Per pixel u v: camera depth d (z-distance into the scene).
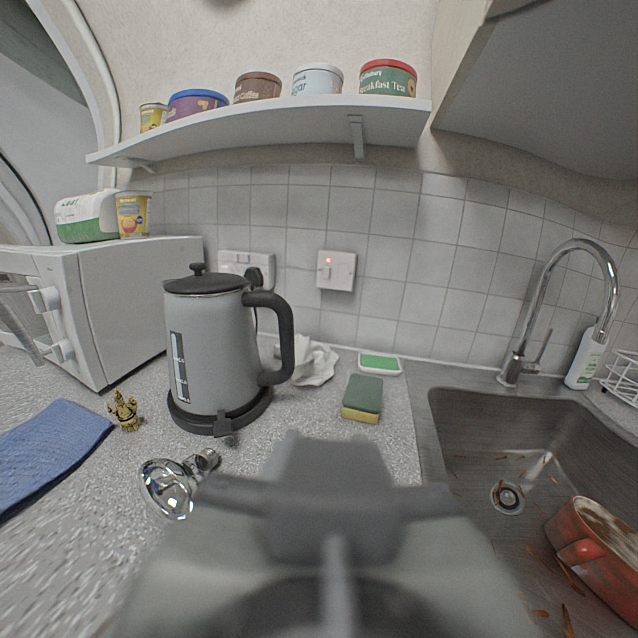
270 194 0.507
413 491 0.074
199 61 0.410
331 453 0.063
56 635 0.119
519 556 0.247
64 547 0.143
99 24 0.425
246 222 0.540
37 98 0.788
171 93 0.452
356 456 0.062
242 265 0.539
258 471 0.262
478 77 0.200
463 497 0.372
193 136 0.392
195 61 0.411
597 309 0.431
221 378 0.296
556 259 0.353
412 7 0.310
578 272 0.421
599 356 0.401
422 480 0.263
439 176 0.431
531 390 0.452
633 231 0.353
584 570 0.232
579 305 0.443
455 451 0.486
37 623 0.123
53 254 0.226
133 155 0.428
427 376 0.497
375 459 0.061
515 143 0.357
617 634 0.217
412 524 0.055
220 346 0.287
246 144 0.469
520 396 0.437
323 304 0.573
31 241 0.821
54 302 0.237
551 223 0.406
